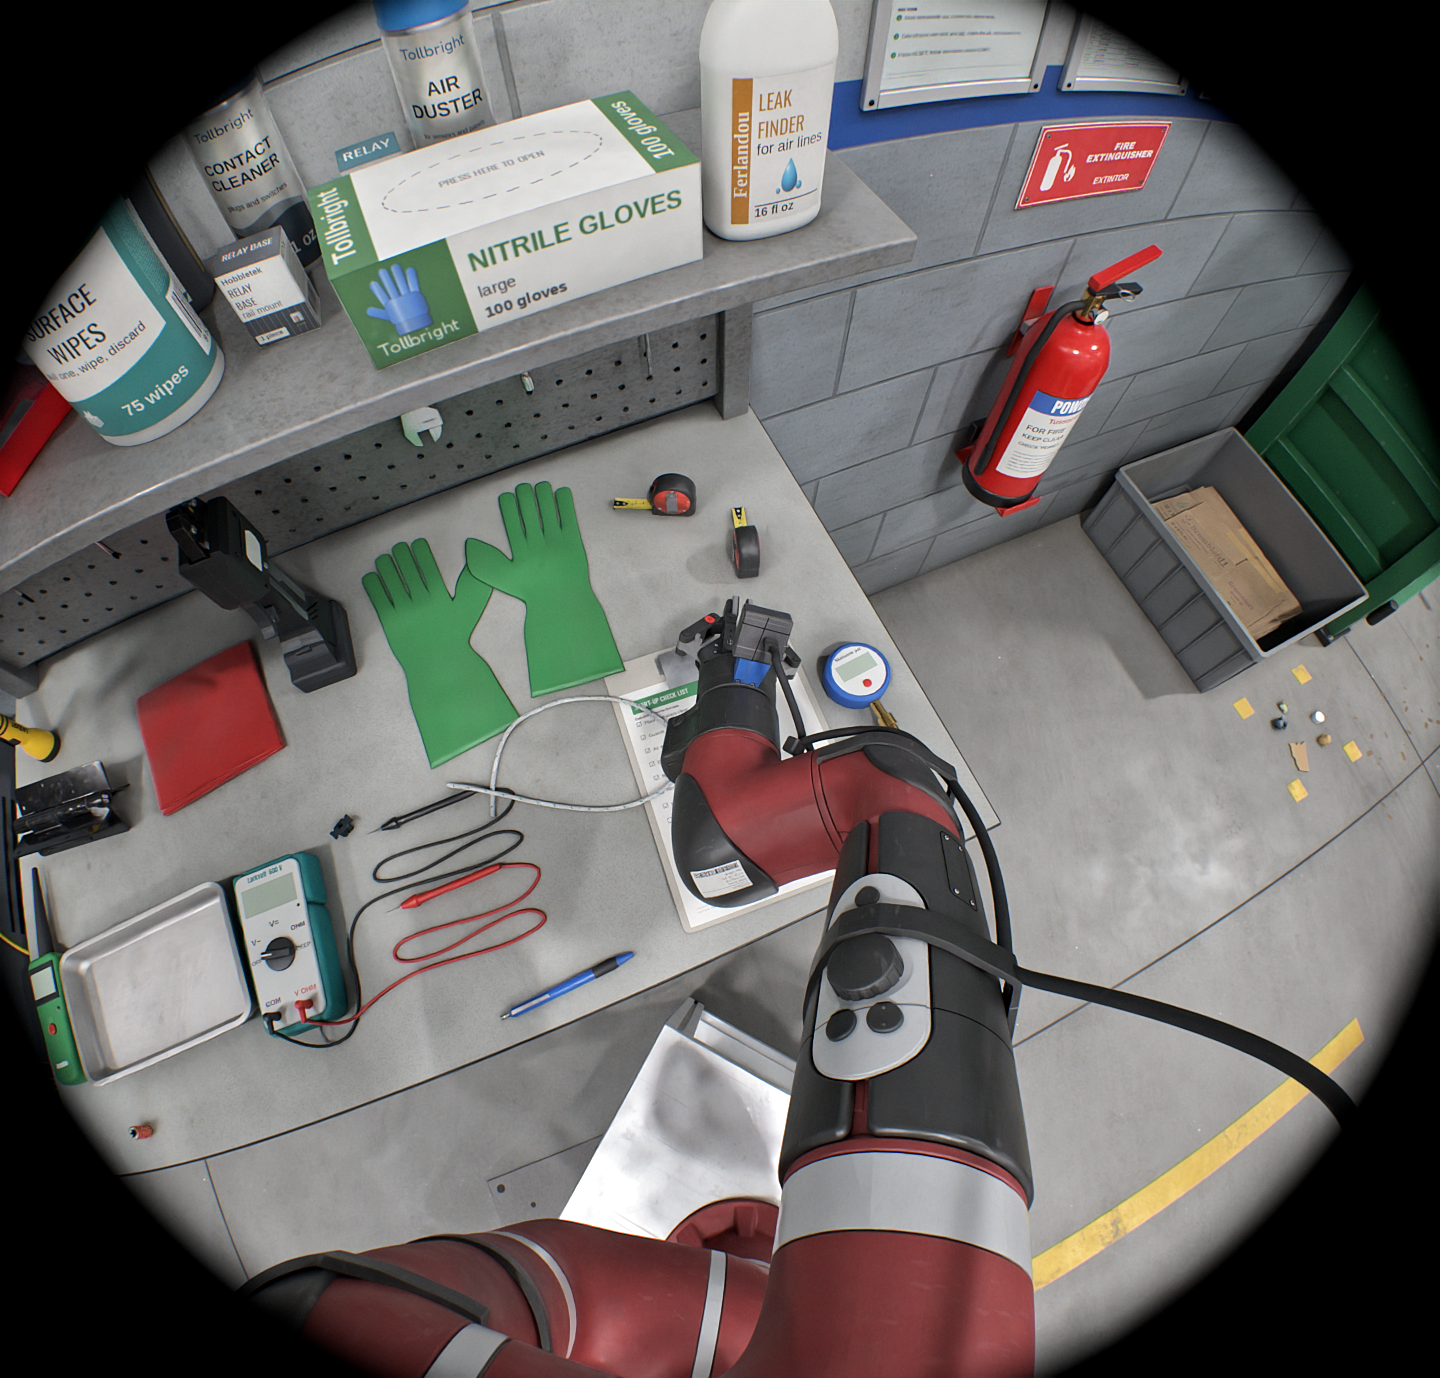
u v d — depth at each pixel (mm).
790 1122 240
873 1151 206
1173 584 1694
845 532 1490
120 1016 638
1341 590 1633
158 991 651
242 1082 621
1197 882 1544
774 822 451
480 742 761
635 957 673
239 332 447
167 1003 646
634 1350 378
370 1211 1293
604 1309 393
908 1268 170
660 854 710
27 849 662
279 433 405
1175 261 1081
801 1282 179
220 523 596
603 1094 1395
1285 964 1457
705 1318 397
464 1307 173
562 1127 1369
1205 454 1857
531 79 523
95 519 387
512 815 731
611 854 714
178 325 379
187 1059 628
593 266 429
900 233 474
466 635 815
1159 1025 1420
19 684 770
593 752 758
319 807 736
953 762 748
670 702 777
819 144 419
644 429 943
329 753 761
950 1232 179
